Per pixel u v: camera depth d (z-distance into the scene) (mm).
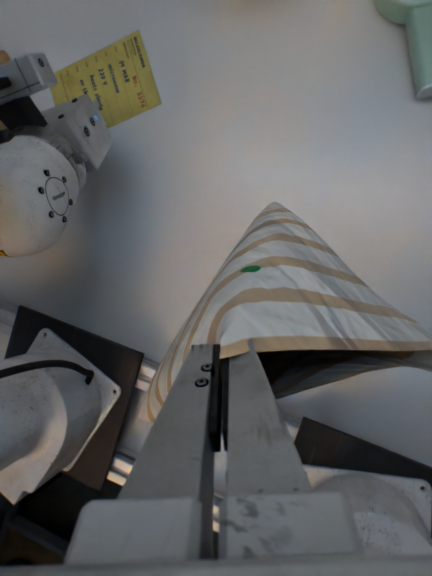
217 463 481
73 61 519
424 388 426
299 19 451
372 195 435
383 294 434
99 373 471
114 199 508
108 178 509
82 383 443
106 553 59
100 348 475
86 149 378
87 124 388
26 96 345
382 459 403
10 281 546
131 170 502
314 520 60
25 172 298
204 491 76
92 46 512
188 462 76
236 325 122
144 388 469
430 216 422
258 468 73
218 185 476
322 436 416
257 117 464
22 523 1320
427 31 394
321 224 448
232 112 471
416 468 395
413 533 327
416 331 208
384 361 186
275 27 457
